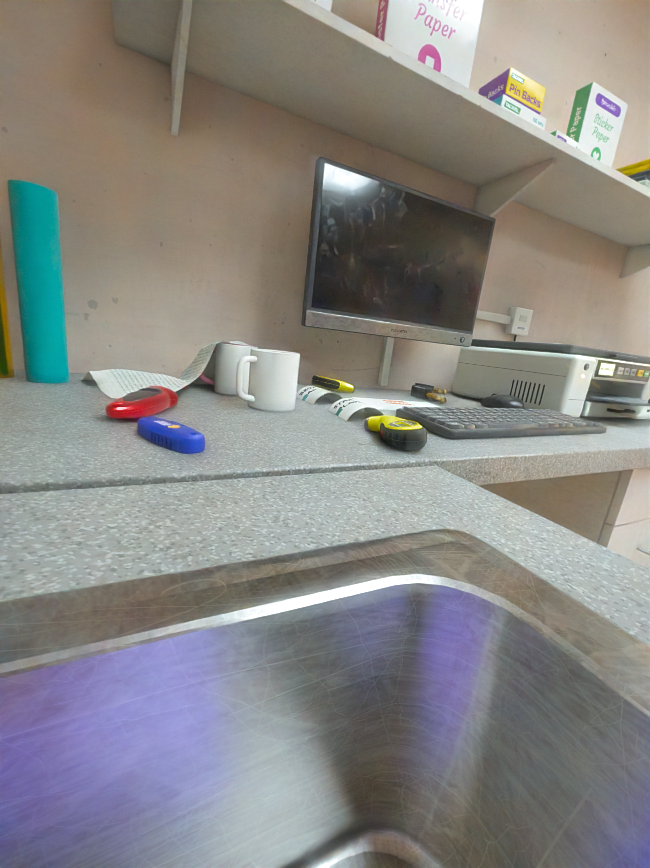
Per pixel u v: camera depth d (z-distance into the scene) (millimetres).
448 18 789
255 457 374
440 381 1221
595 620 180
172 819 168
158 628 149
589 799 154
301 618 176
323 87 724
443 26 789
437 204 860
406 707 216
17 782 135
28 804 138
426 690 213
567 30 1065
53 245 595
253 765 182
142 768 156
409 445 448
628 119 1262
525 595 196
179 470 319
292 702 184
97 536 211
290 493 297
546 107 1106
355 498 302
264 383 589
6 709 128
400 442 452
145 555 198
